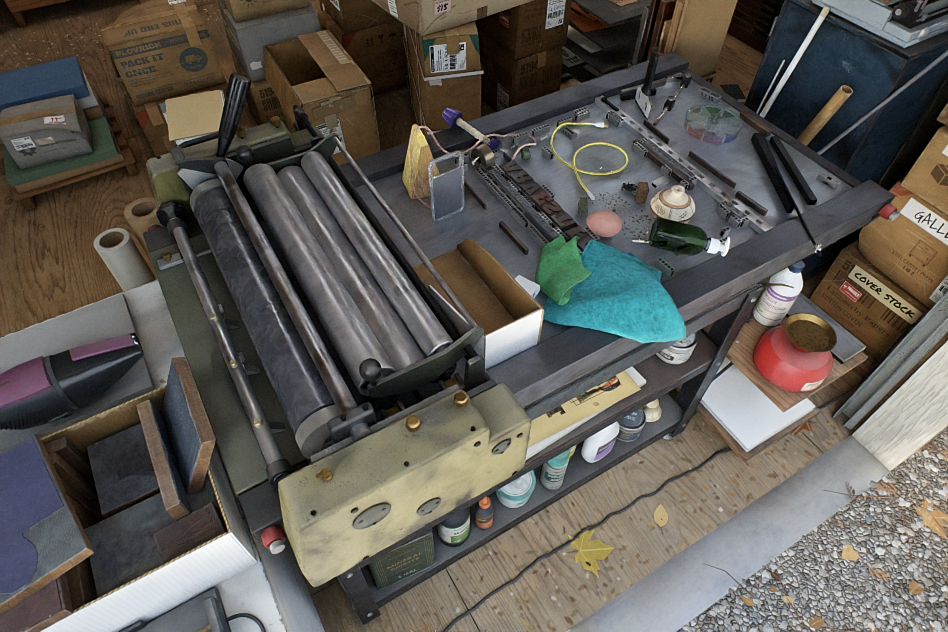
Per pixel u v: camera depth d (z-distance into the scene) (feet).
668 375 5.251
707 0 6.137
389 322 3.499
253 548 3.494
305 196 4.174
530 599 5.597
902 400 5.914
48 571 2.777
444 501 3.352
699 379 5.881
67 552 2.829
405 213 4.693
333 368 3.188
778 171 4.883
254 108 9.625
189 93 8.821
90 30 12.142
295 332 3.447
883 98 5.612
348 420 2.940
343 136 8.317
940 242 6.099
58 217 8.755
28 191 8.717
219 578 3.333
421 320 3.438
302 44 8.829
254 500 3.206
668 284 4.149
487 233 4.560
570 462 5.945
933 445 6.560
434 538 5.483
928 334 5.601
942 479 6.334
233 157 4.393
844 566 5.786
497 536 5.658
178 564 3.012
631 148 5.215
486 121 5.321
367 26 9.830
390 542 3.352
